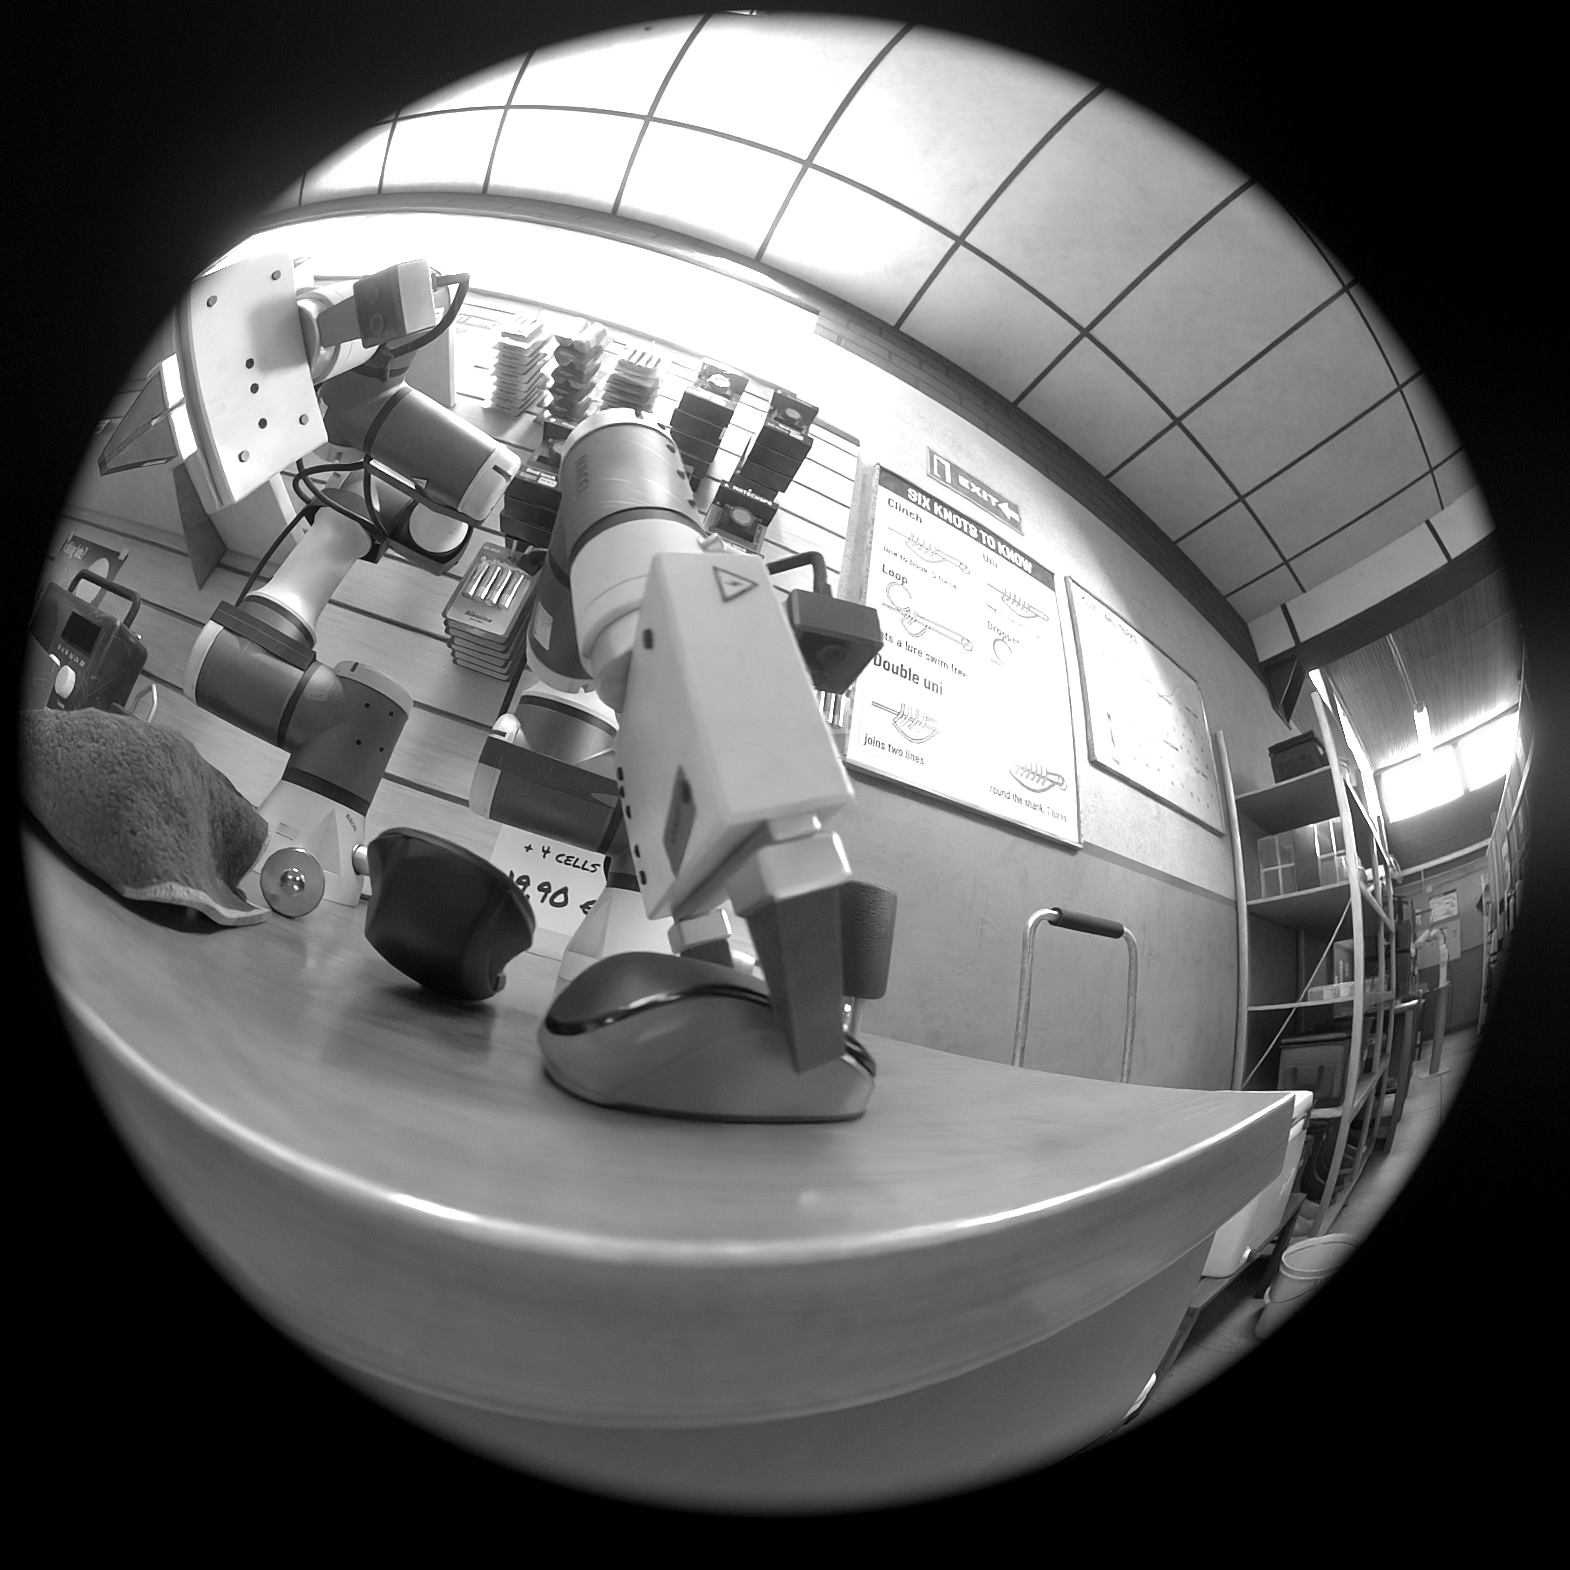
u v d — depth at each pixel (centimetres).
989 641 108.8
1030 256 118.2
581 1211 5.1
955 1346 5.2
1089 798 108.8
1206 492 180.7
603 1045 10.1
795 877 10.6
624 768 21.2
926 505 116.9
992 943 84.8
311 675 34.8
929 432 134.2
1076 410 170.9
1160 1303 9.3
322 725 35.0
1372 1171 79.7
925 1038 74.1
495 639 54.2
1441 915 352.3
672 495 19.9
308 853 19.2
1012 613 116.5
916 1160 9.5
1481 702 291.5
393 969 17.5
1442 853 379.2
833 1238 5.6
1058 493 159.7
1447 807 383.9
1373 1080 85.7
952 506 120.7
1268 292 83.4
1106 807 110.8
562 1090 10.2
